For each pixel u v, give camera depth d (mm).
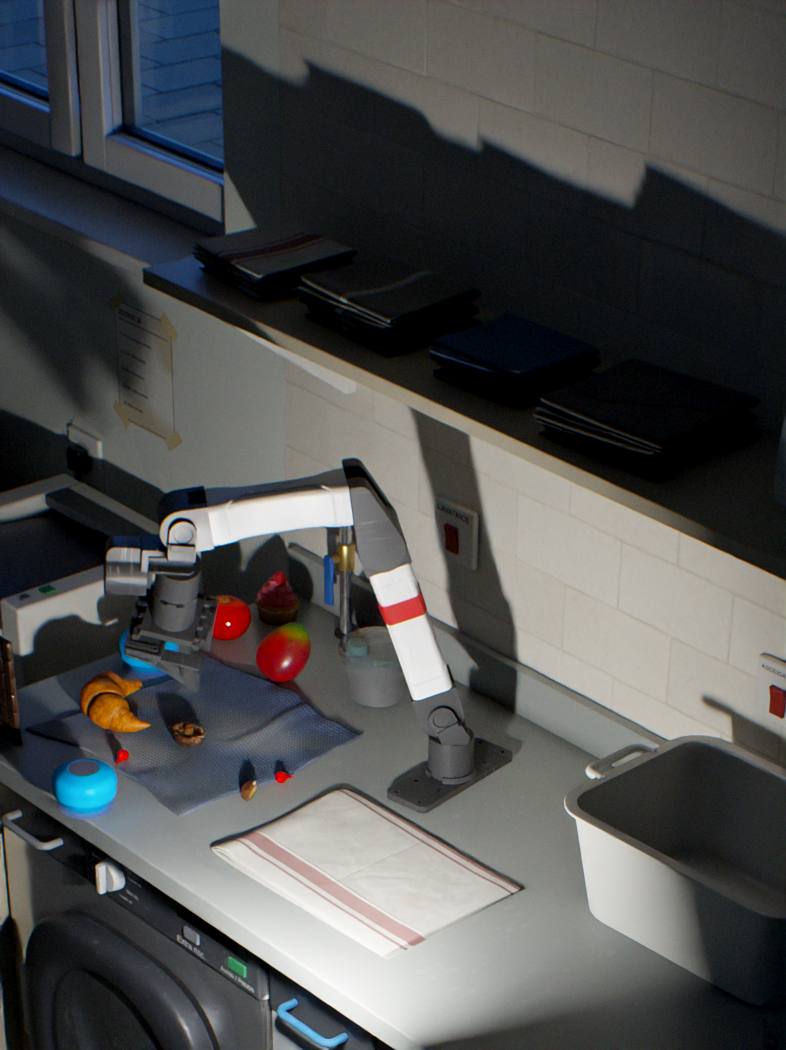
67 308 4236
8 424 4504
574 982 3205
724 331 3205
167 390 4115
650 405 3133
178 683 3780
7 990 3975
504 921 3310
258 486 3312
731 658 3413
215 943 3479
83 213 4141
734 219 3124
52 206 4162
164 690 3762
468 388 3261
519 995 3178
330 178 3636
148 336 4098
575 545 3552
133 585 3323
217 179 3991
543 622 3662
